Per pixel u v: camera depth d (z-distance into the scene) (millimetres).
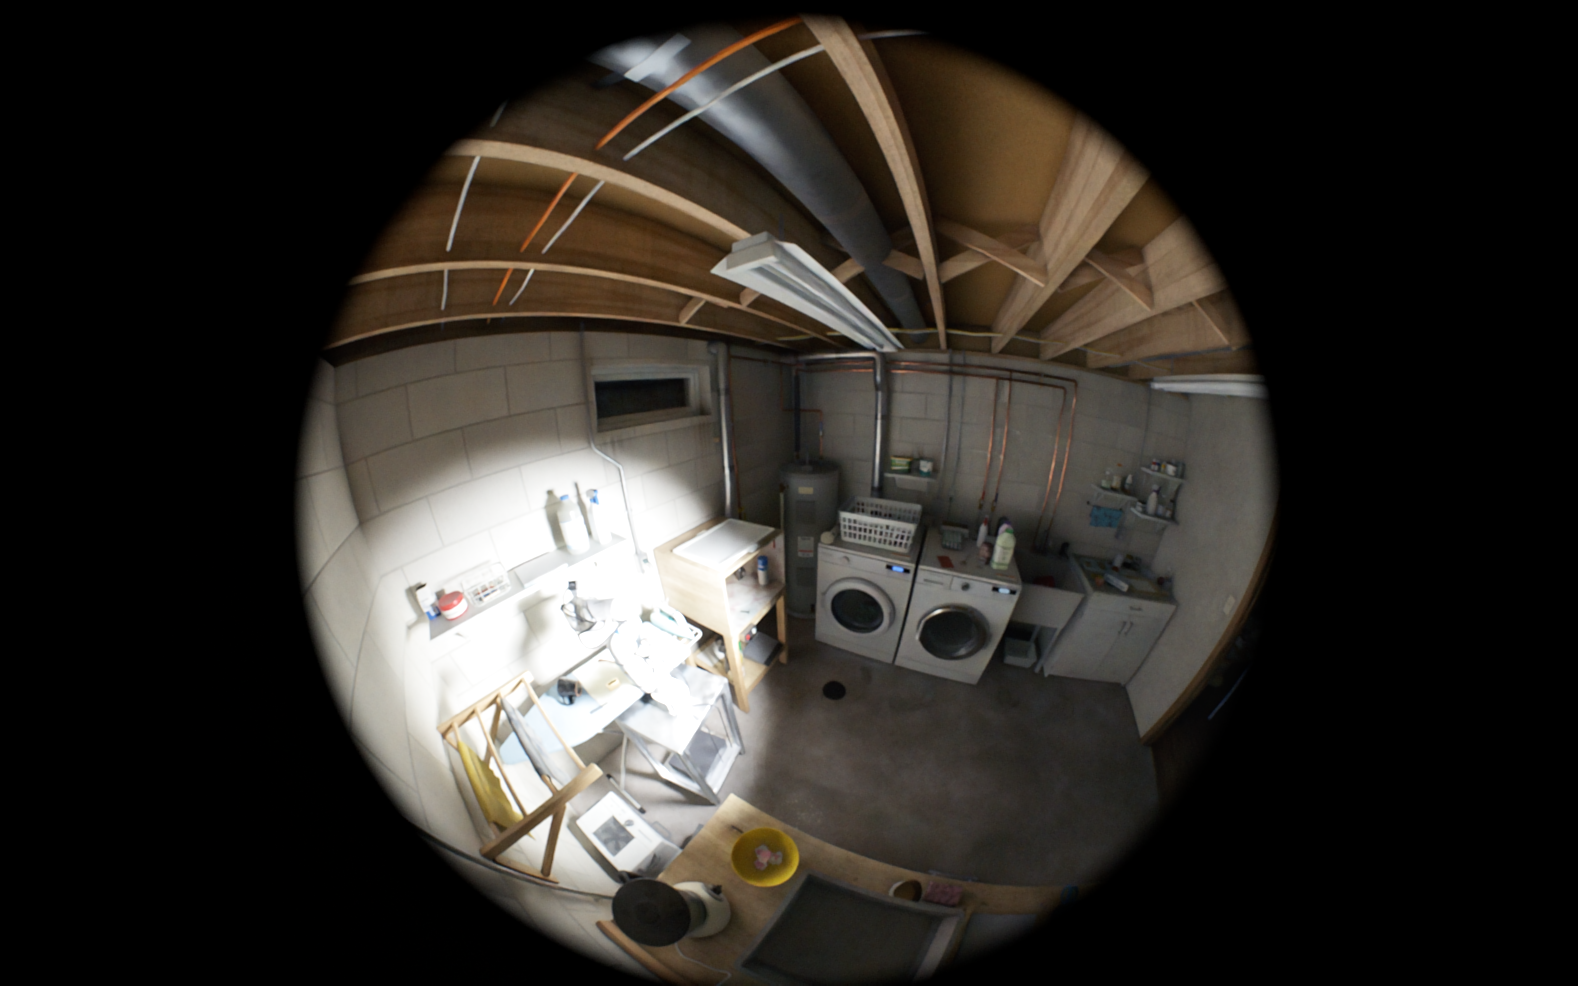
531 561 978
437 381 547
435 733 320
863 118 284
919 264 733
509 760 581
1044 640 1948
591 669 1109
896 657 2089
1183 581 954
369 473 368
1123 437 1372
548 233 422
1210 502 753
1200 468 861
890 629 2033
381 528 424
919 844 856
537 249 420
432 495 606
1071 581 1644
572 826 699
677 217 669
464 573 734
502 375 769
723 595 1400
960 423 2043
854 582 2014
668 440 1598
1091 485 1624
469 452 719
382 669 234
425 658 528
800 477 2302
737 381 2010
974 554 1842
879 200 604
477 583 784
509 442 859
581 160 193
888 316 1823
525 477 945
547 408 974
